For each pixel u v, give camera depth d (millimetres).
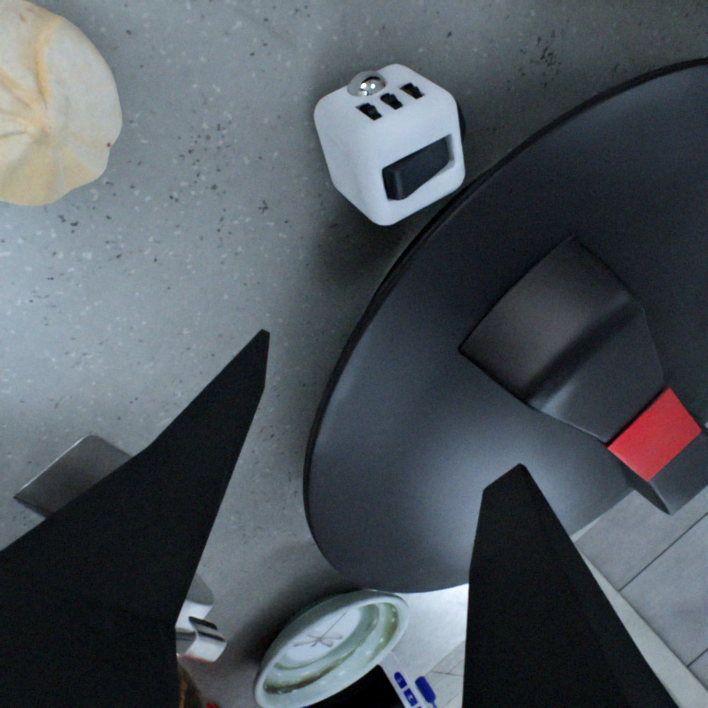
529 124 256
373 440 251
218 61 188
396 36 209
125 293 216
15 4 142
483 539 128
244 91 196
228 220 219
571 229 229
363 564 308
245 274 234
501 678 112
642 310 219
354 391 235
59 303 207
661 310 273
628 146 224
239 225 222
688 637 1517
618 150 223
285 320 255
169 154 197
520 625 113
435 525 301
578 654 102
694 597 1542
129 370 235
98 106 153
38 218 189
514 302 229
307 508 267
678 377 314
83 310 213
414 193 202
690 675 1477
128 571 64
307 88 205
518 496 125
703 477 347
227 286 233
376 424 246
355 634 422
